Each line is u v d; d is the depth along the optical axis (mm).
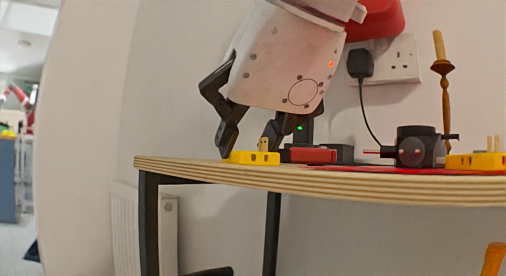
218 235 730
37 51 3404
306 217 571
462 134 383
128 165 1097
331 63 261
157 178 372
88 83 1066
